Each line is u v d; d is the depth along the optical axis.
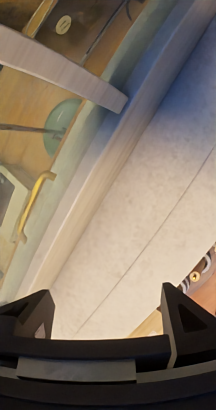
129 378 0.061
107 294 0.298
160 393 0.053
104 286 0.299
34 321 0.099
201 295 0.450
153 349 0.067
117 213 0.279
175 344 0.089
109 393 0.055
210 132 0.218
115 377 0.062
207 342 0.087
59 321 0.348
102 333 0.319
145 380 0.064
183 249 0.254
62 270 0.330
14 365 0.075
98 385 0.058
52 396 0.054
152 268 0.272
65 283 0.330
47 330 0.114
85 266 0.310
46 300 0.120
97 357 0.066
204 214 0.238
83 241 0.307
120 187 0.274
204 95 0.215
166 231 0.257
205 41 0.202
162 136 0.243
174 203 0.245
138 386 0.056
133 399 0.052
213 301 0.438
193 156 0.230
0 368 0.069
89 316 0.317
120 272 0.285
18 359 0.075
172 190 0.245
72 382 0.062
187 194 0.241
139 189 0.263
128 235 0.275
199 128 0.223
